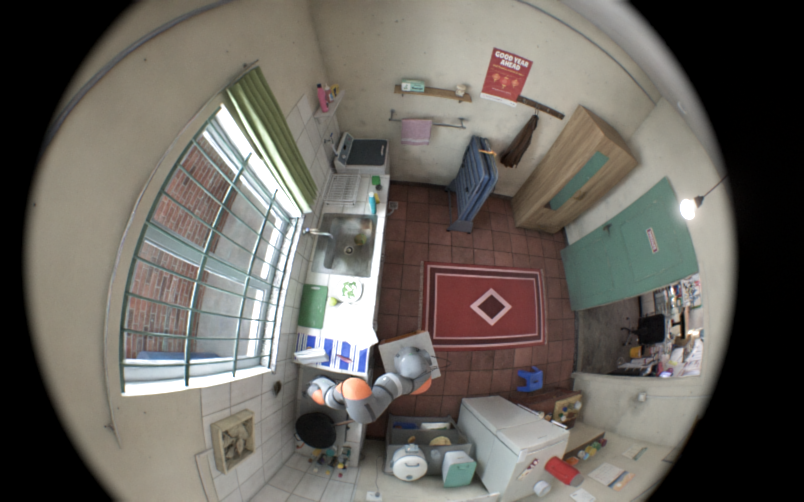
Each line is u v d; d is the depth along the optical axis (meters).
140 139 0.224
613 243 1.306
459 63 1.069
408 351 1.345
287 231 1.406
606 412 0.875
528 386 1.654
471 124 1.654
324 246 1.659
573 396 1.289
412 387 0.916
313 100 1.232
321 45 1.005
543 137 1.486
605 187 1.215
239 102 0.535
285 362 1.274
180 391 0.405
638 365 1.183
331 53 1.089
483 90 1.249
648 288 0.776
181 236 0.556
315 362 1.337
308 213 1.541
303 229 1.479
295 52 0.787
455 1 0.542
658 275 0.647
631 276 1.032
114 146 0.143
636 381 0.643
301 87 1.016
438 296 2.265
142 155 0.253
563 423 1.204
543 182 1.795
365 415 0.698
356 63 1.194
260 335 1.141
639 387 0.570
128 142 0.186
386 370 1.391
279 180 1.030
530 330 2.041
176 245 0.526
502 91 1.195
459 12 0.627
